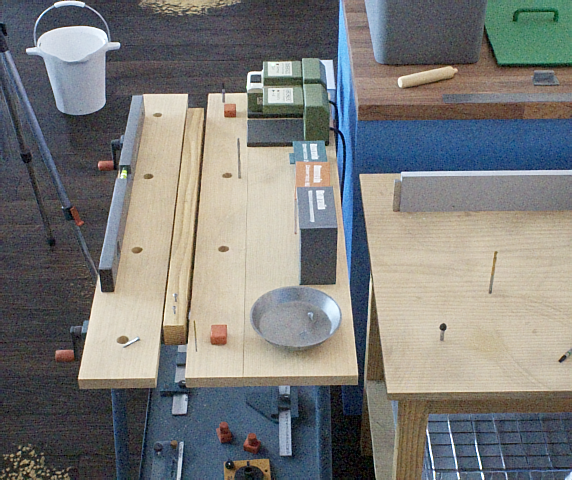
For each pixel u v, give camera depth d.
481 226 2.017
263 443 2.275
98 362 1.695
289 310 1.777
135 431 2.640
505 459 2.211
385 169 2.225
